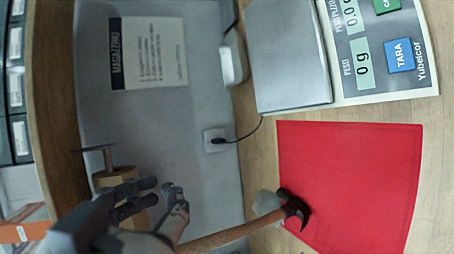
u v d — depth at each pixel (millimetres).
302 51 249
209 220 660
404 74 165
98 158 502
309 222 392
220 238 315
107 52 504
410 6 145
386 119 225
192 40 621
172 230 123
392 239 218
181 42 600
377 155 242
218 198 675
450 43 135
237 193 709
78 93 495
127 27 522
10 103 272
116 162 525
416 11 142
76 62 487
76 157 410
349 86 213
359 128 266
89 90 486
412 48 154
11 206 392
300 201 405
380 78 185
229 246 698
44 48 282
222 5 626
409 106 193
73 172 377
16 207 400
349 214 294
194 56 626
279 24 280
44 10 268
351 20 196
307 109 281
